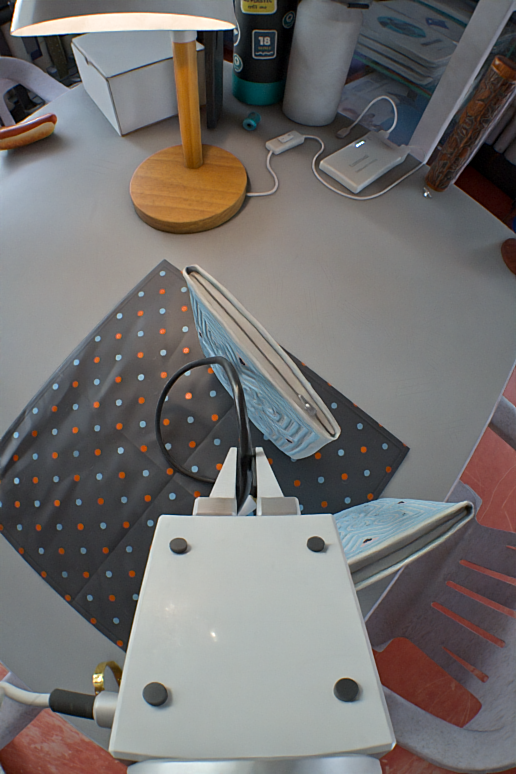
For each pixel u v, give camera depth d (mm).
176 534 116
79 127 450
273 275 411
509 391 1221
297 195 445
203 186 405
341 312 408
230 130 469
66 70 1035
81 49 366
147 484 341
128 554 322
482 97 314
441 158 429
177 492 342
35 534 314
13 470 326
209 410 365
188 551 110
